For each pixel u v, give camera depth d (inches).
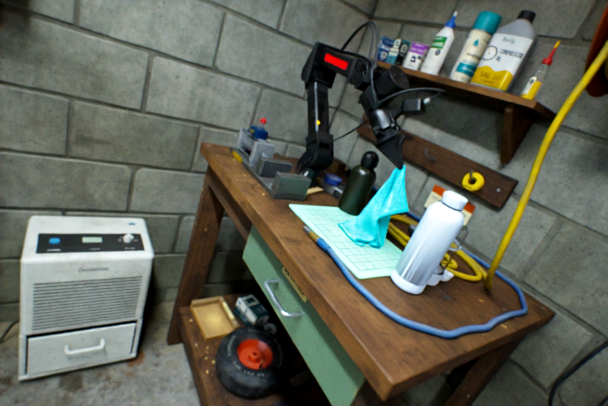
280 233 27.46
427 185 45.31
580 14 32.61
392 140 29.80
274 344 47.33
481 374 33.76
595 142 31.31
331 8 51.32
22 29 35.06
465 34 42.07
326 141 37.54
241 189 33.06
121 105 43.14
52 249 37.39
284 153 60.33
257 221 29.50
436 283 28.38
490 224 38.41
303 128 59.56
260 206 30.94
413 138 46.53
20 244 45.04
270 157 40.52
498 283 33.85
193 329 48.93
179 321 52.31
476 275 32.91
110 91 41.77
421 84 47.04
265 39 48.49
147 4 39.43
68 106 40.36
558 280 32.88
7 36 34.74
